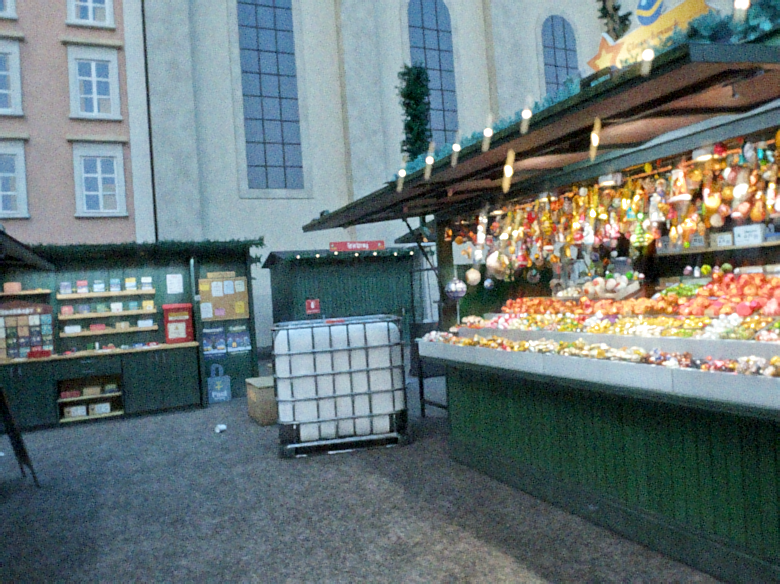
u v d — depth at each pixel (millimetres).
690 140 2628
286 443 5348
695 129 2495
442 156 4249
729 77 1557
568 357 3115
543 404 3723
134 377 7642
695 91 1726
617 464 3168
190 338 8176
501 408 4156
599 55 3414
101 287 7953
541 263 4974
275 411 6655
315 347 5254
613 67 1619
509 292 5813
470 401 4533
